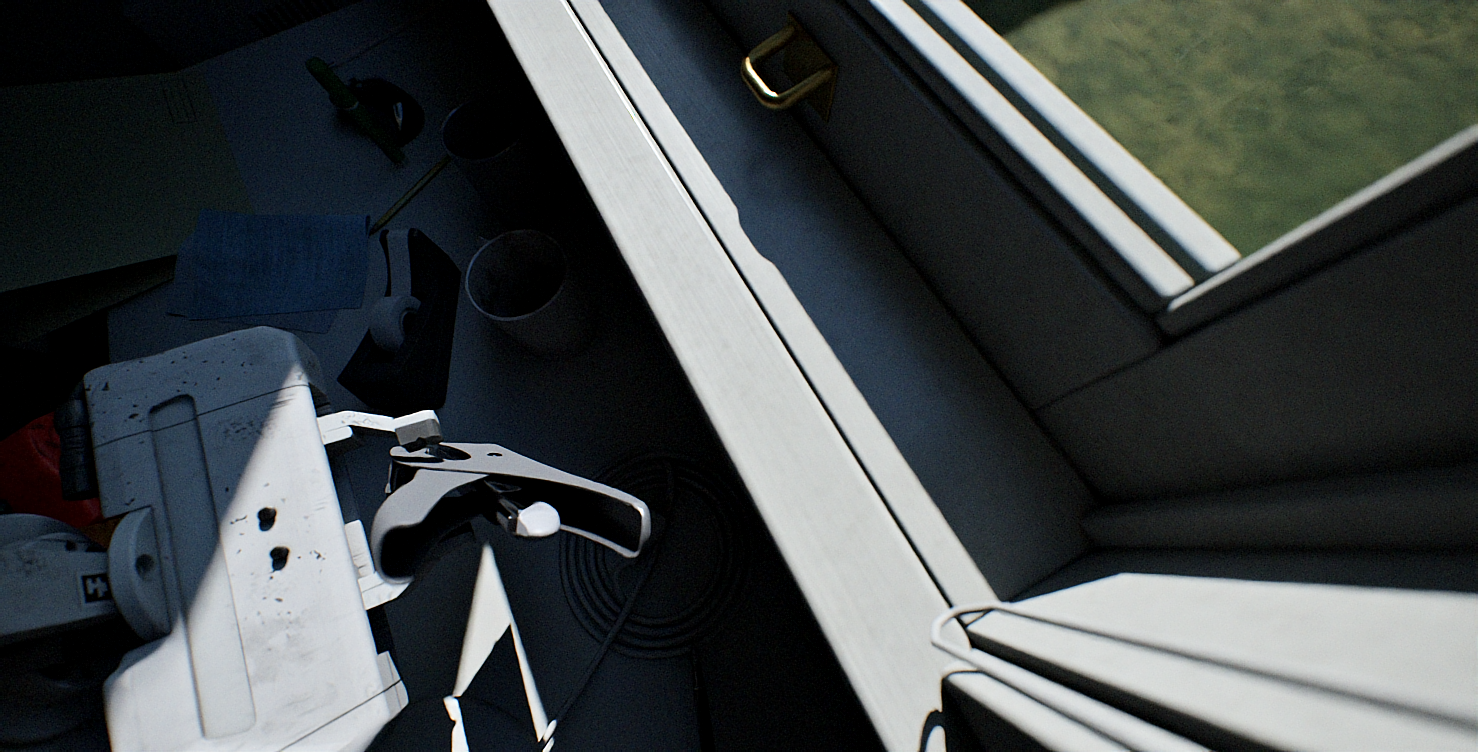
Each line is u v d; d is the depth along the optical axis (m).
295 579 0.201
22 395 0.489
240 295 0.498
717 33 0.267
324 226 0.504
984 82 0.154
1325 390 0.101
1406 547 0.089
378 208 0.530
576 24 0.277
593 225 0.504
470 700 0.354
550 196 0.478
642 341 0.455
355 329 0.479
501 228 0.510
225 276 0.503
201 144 0.567
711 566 0.384
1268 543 0.111
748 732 0.345
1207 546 0.127
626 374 0.445
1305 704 0.070
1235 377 0.115
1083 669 0.107
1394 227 0.085
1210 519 0.122
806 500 0.179
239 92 0.607
